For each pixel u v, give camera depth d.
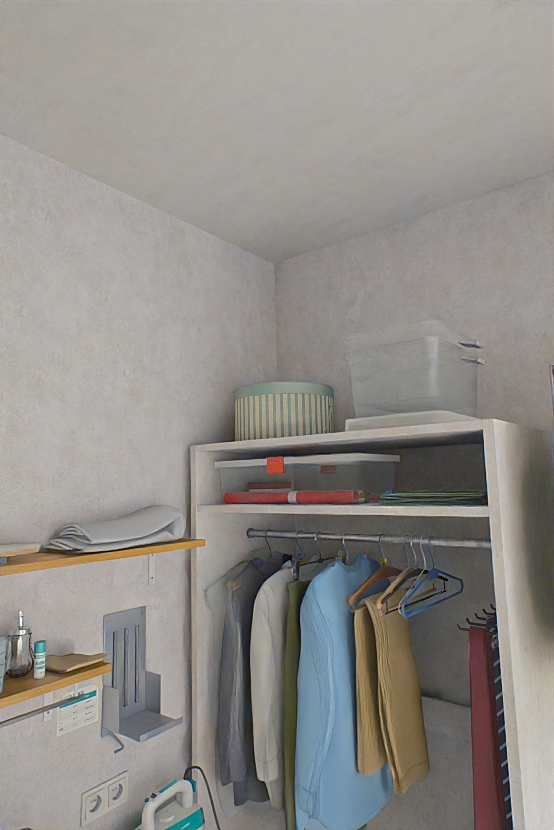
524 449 1.467
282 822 2.048
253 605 1.869
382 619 1.603
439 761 1.852
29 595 1.466
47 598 1.504
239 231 2.133
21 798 1.407
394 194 1.890
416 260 2.039
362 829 1.868
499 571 1.251
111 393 1.723
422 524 1.947
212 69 1.306
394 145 1.616
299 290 2.359
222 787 1.834
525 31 1.225
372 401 2.105
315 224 2.092
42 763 1.455
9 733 1.398
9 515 1.444
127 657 1.666
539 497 1.541
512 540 1.311
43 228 1.596
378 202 1.941
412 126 1.533
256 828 1.941
